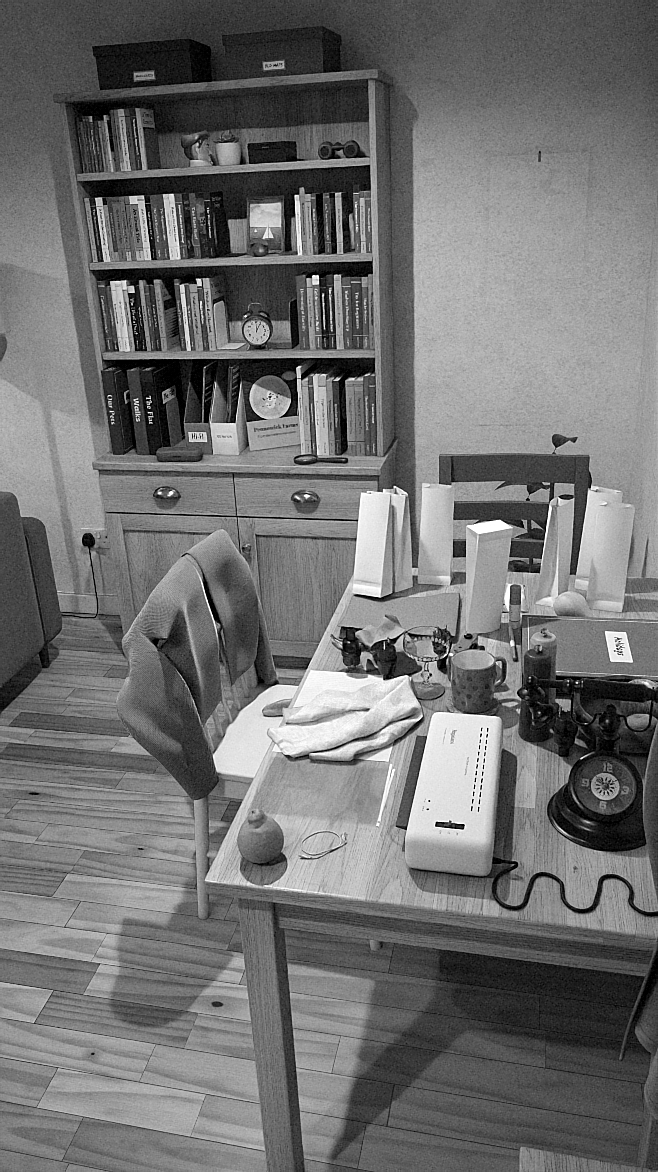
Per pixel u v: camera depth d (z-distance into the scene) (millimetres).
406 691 1758
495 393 3228
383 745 1634
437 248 3079
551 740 1637
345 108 2944
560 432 3233
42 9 3053
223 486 3168
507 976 2087
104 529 3793
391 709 1695
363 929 1383
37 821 2682
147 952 2204
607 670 1764
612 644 1858
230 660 2250
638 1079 1837
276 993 1462
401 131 2961
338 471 3037
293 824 1459
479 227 3024
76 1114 1826
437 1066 1886
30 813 2719
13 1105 1851
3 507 3091
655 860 972
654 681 1663
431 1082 1853
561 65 2792
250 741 2193
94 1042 1978
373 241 2841
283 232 3027
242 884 1341
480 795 1402
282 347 3106
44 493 3797
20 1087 1888
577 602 2011
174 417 3348
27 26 3085
